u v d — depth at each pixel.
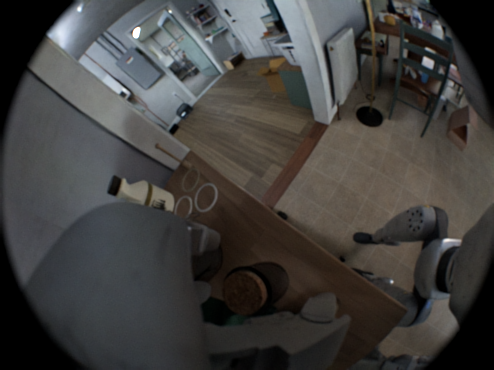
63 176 0.211
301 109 1.398
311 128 1.256
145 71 1.682
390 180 0.793
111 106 0.249
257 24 1.649
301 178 1.135
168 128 2.641
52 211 0.192
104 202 0.347
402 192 0.719
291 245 0.198
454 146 0.473
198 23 1.654
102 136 0.275
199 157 0.372
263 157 1.378
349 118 1.114
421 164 0.674
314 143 1.188
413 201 0.652
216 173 0.319
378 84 1.037
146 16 1.072
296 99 1.358
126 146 0.343
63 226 0.233
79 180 0.259
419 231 0.204
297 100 1.362
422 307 0.105
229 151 1.619
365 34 0.847
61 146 0.182
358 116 1.058
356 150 0.996
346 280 0.145
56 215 0.206
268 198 1.196
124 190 0.245
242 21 1.688
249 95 1.915
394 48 1.057
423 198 0.609
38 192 0.138
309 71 0.811
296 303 0.160
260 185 1.280
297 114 1.396
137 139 0.346
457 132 0.444
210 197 0.301
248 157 1.460
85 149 0.248
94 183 0.302
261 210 0.240
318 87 0.894
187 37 1.966
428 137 0.666
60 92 0.114
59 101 0.128
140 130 0.341
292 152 1.259
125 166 0.365
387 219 0.726
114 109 0.259
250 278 0.124
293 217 1.051
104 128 0.270
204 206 0.299
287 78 1.158
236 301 0.120
